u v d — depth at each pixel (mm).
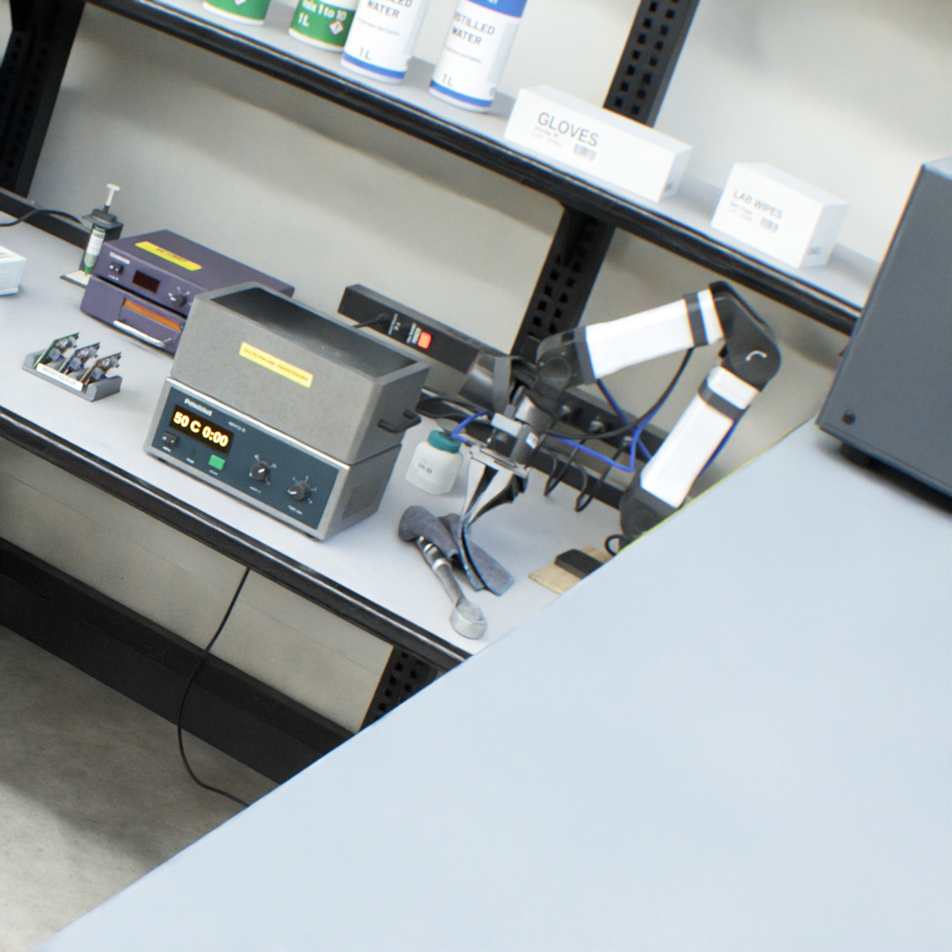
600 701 591
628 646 632
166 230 3250
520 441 2645
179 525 2608
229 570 3607
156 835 3421
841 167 2886
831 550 774
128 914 433
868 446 876
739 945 488
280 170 3395
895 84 2808
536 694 583
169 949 426
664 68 2865
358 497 2635
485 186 3207
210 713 3720
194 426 2656
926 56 2771
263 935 440
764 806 560
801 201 2492
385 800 505
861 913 519
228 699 3542
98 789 3500
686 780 561
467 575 2655
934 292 843
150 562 3718
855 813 572
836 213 2535
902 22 2777
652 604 669
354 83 2724
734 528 762
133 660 3783
